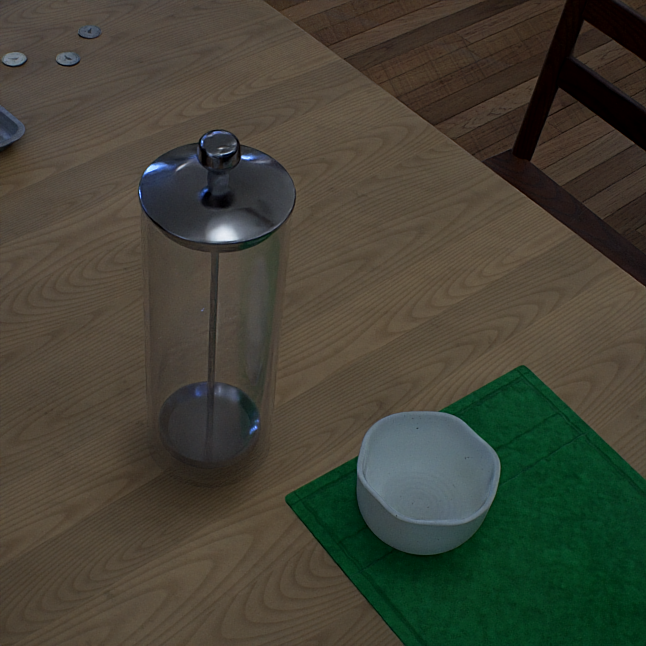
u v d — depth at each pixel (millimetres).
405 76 2497
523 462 848
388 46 2574
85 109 1097
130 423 844
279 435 848
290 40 1209
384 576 771
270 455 835
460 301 961
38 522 778
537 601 767
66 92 1113
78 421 840
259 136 1091
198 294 940
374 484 804
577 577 783
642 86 2561
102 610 737
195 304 932
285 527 794
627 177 2323
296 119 1114
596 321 960
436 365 910
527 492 829
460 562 784
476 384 900
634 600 774
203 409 839
